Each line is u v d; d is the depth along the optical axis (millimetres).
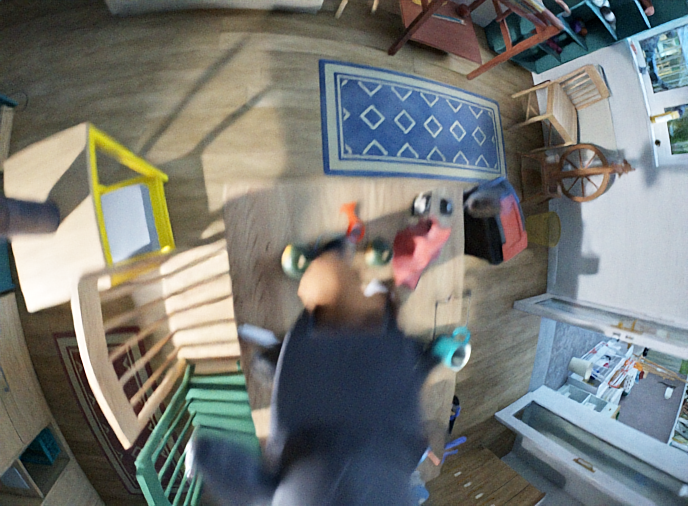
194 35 1008
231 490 89
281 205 579
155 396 550
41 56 664
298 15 1178
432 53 1497
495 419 2130
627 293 1392
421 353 210
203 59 1052
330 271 284
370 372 156
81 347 336
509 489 1477
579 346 2686
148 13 877
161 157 1058
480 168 1700
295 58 1214
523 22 1293
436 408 810
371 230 659
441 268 745
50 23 630
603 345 3158
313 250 614
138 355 1089
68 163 405
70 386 933
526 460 2179
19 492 454
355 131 1369
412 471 99
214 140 1139
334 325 249
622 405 2255
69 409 927
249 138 1196
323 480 85
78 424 947
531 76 1896
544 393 2246
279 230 583
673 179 963
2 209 231
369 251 622
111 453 1021
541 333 2210
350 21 1284
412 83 1459
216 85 1100
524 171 1799
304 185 592
